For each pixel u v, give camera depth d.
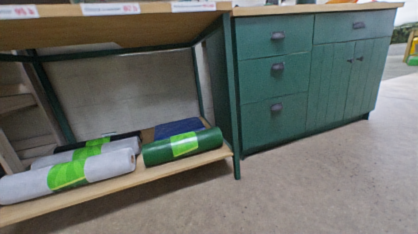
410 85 2.088
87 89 1.145
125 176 0.724
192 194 0.791
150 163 0.739
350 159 0.889
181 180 0.898
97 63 1.122
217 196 0.760
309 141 1.115
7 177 0.630
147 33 0.759
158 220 0.678
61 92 1.103
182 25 0.696
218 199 0.743
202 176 0.908
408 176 0.732
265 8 0.734
